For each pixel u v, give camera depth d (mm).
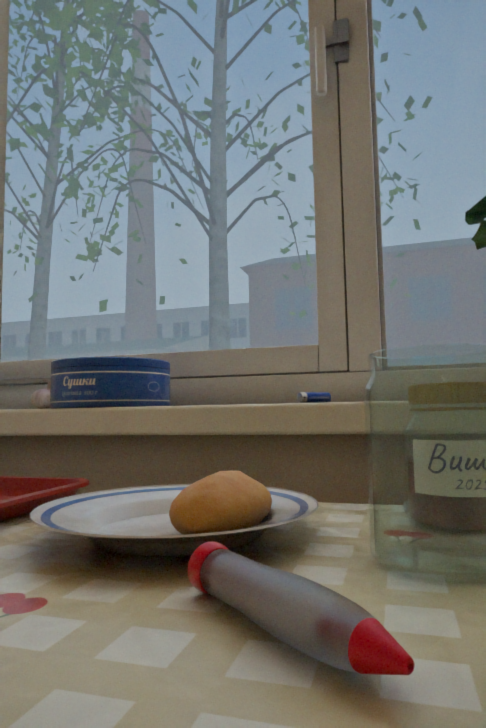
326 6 949
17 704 156
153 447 794
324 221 917
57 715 150
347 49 926
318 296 909
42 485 554
